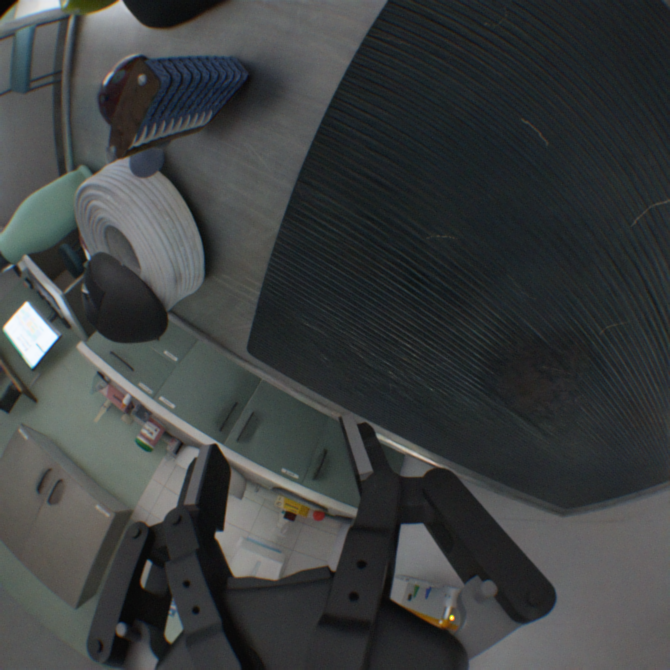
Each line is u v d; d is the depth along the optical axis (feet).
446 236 0.520
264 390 4.292
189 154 0.533
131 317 0.690
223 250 0.762
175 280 0.696
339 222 0.573
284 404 4.334
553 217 0.403
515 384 0.761
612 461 0.903
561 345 0.601
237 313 0.979
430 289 0.629
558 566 1.450
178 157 0.544
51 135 2.487
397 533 0.270
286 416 4.248
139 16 0.168
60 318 4.141
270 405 4.215
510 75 0.252
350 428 0.366
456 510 0.225
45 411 3.343
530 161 0.349
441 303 0.648
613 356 0.551
